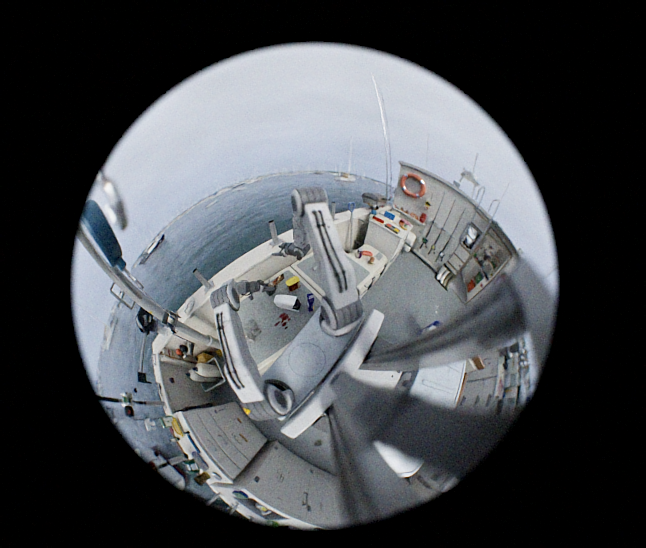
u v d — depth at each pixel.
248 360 0.231
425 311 1.377
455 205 0.689
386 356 0.187
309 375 0.326
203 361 0.802
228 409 0.508
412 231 1.991
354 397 0.091
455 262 1.290
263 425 0.589
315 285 0.961
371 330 0.334
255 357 0.637
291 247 0.587
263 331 0.748
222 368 0.853
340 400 0.112
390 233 1.228
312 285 0.965
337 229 1.393
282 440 0.468
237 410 0.595
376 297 1.584
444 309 1.332
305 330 0.421
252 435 0.372
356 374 0.573
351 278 0.293
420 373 0.155
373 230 1.412
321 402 0.215
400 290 1.634
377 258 1.375
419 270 1.899
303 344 0.391
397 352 0.157
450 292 1.532
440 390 0.098
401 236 1.142
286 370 0.334
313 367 0.343
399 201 1.787
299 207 0.264
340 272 0.282
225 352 0.212
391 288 1.662
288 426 0.159
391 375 0.528
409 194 1.415
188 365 0.643
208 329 0.887
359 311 0.317
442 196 0.839
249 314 0.818
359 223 1.627
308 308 0.804
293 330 0.758
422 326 1.245
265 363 0.620
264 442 0.361
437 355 0.071
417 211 1.578
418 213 1.588
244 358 0.222
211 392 0.708
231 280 0.375
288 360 0.356
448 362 0.060
